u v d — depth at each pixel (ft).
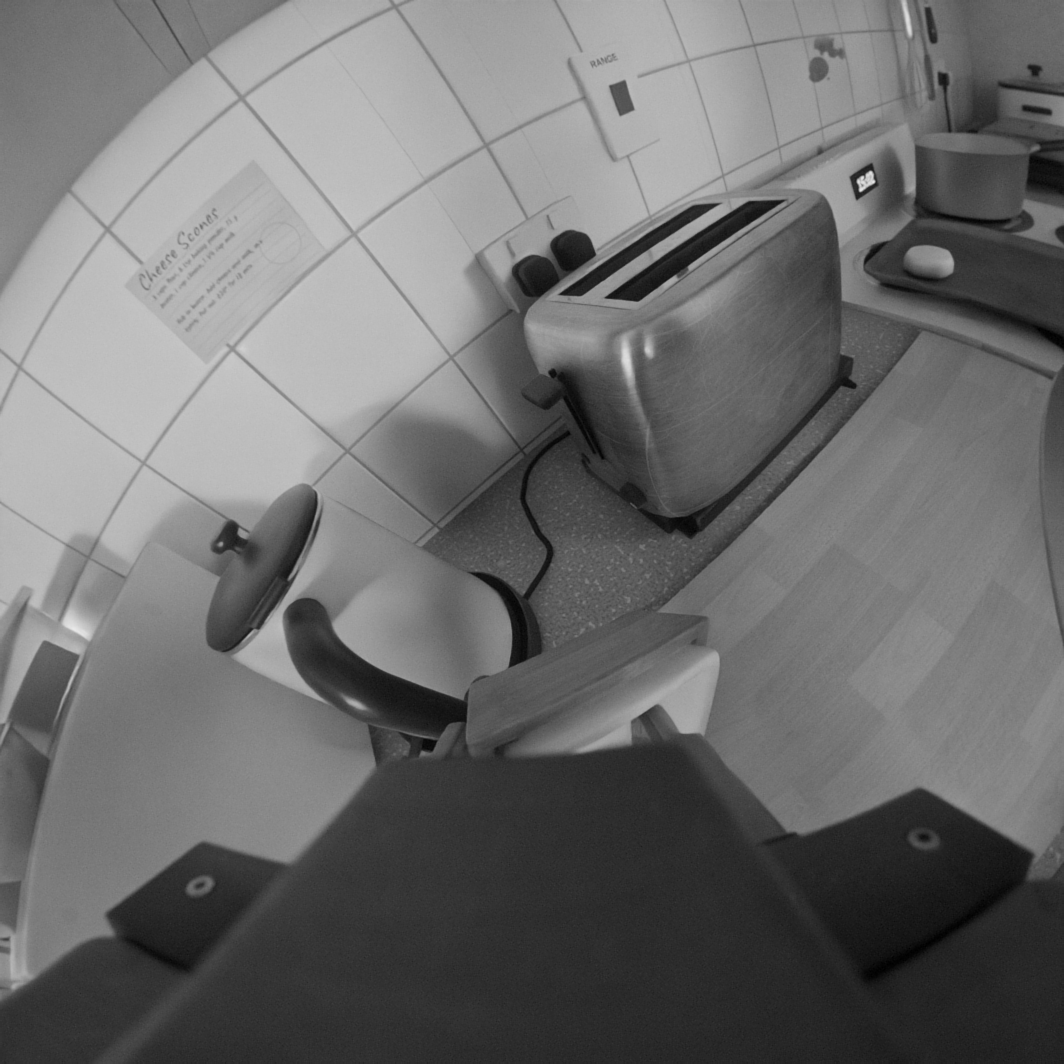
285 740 0.800
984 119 1.270
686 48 0.758
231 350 0.848
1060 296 0.525
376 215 0.829
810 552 0.776
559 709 0.336
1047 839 0.218
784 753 0.592
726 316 0.573
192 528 1.049
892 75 0.959
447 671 0.774
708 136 1.016
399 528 1.475
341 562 0.613
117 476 0.828
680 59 0.784
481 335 1.185
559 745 0.303
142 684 0.558
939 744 0.437
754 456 0.852
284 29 0.408
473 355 1.215
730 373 0.651
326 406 1.081
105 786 0.365
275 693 0.883
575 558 1.142
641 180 1.056
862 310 1.070
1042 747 0.305
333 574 0.595
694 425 0.701
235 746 0.666
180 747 0.548
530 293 1.064
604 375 0.654
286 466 1.119
